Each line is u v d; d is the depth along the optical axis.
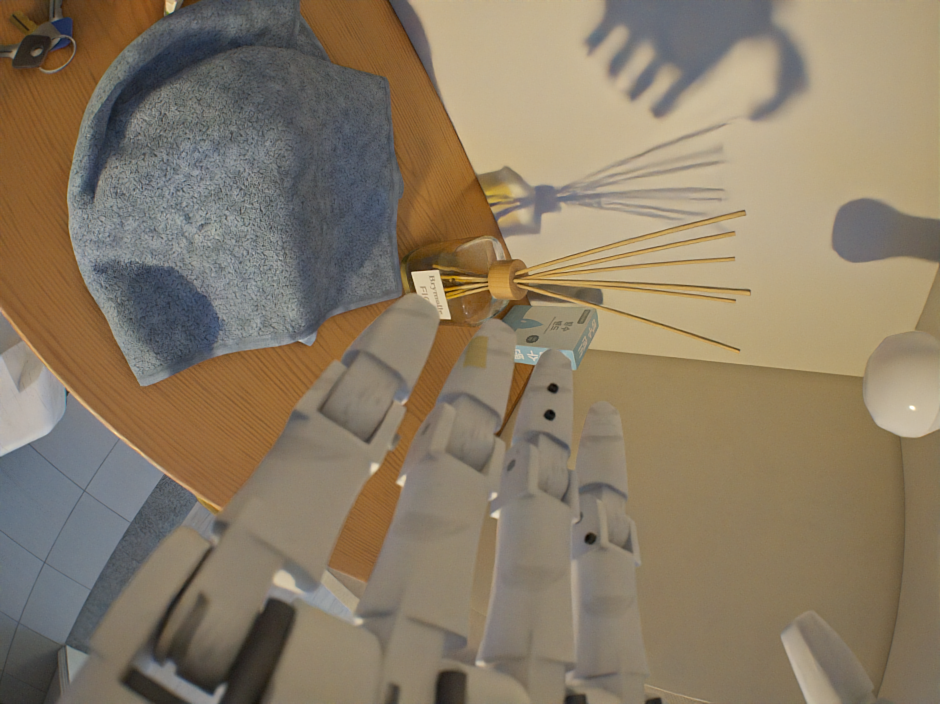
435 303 0.283
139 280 0.136
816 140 0.163
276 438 0.220
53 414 0.349
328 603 1.220
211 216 0.150
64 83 0.079
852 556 0.161
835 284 0.224
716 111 0.199
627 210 0.308
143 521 0.697
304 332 0.205
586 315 0.367
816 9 0.096
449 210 0.336
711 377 0.363
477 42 0.249
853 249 0.193
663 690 0.174
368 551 0.288
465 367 0.075
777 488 0.245
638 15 0.175
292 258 0.186
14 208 0.077
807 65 0.130
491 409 0.070
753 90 0.170
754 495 0.254
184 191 0.133
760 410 0.305
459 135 0.335
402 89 0.271
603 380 0.432
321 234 0.211
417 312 0.072
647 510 0.298
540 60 0.240
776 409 0.296
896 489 0.165
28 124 0.070
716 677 0.162
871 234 0.173
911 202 0.130
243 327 0.185
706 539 0.251
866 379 0.126
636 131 0.248
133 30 0.100
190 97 0.116
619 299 0.392
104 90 0.082
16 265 0.084
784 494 0.237
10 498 0.369
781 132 0.178
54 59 0.067
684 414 0.349
